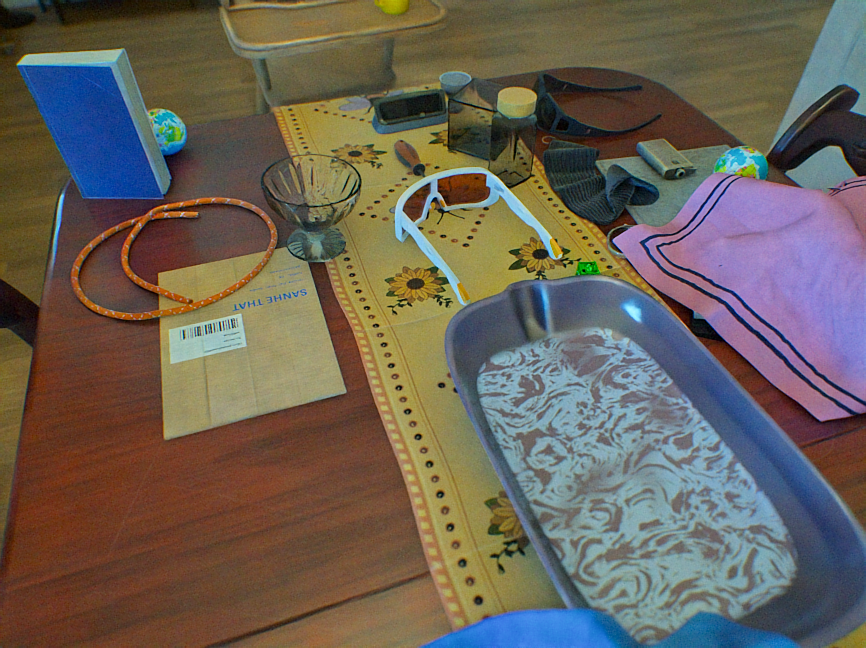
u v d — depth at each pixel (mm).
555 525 484
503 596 455
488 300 598
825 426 561
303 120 957
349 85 1473
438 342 632
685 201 803
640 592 448
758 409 510
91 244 737
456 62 2903
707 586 451
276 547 483
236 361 612
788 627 409
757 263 627
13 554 480
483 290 687
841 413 557
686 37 3101
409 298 678
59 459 539
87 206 803
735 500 498
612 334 625
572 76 1067
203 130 940
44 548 483
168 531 493
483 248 738
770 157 922
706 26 3201
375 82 1485
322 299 679
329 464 535
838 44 1823
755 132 2438
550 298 621
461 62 2903
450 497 510
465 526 493
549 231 761
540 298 628
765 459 504
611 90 1016
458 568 469
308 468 532
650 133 930
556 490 505
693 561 464
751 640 394
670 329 587
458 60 2918
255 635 438
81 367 612
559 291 620
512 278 701
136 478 526
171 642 435
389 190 824
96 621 445
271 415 571
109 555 479
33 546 484
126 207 801
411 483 519
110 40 3098
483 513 501
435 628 441
